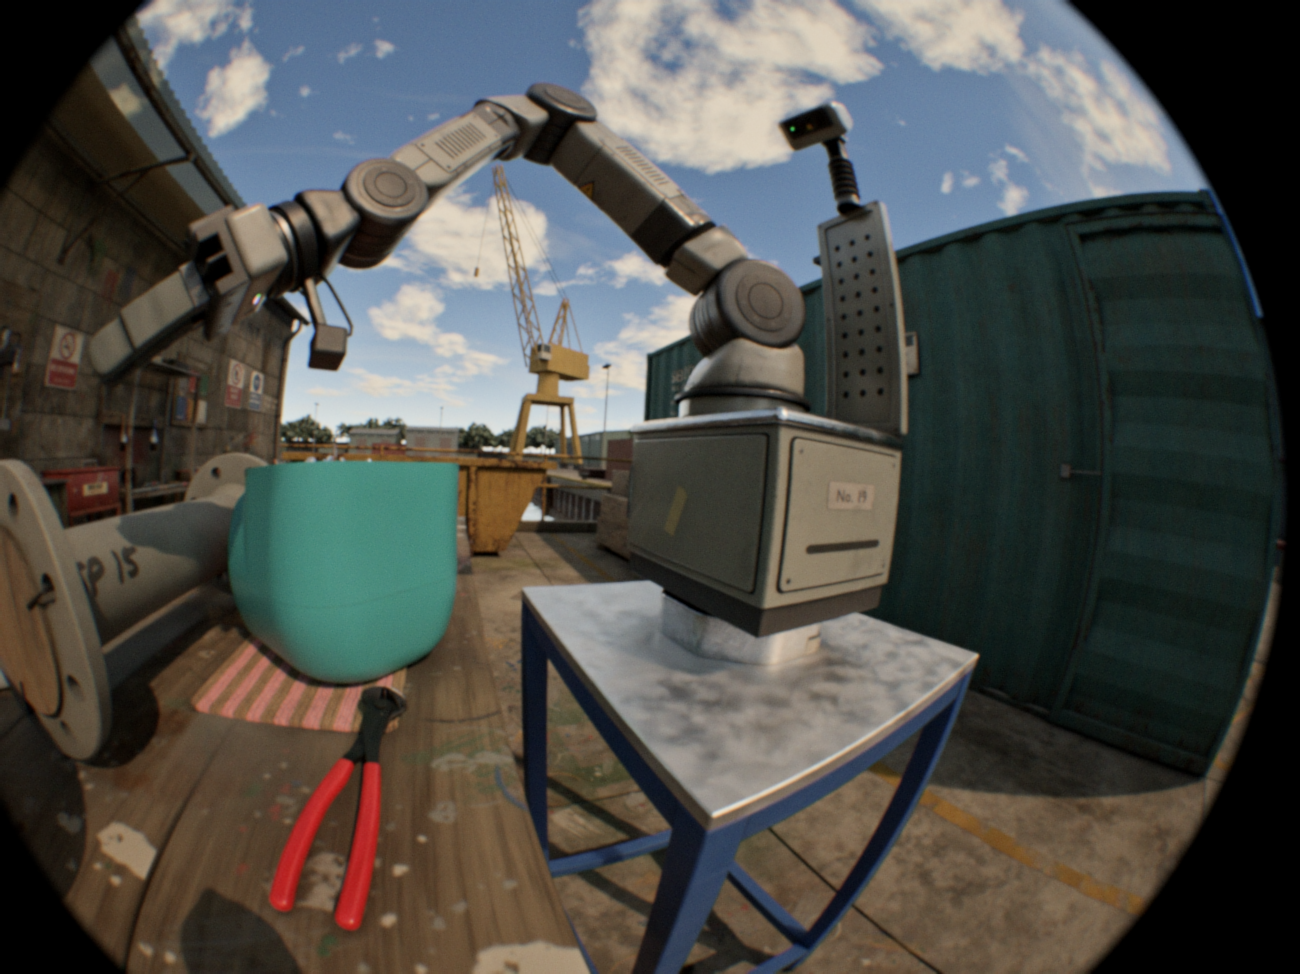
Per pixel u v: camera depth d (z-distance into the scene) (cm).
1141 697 50.7
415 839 16.5
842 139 36.7
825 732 25.7
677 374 461.8
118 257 94.1
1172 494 51.6
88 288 77.1
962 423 166.7
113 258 89.8
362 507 28.3
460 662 39.5
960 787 84.2
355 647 28.0
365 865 12.7
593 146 38.0
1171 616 46.0
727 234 42.1
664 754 24.4
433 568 35.8
